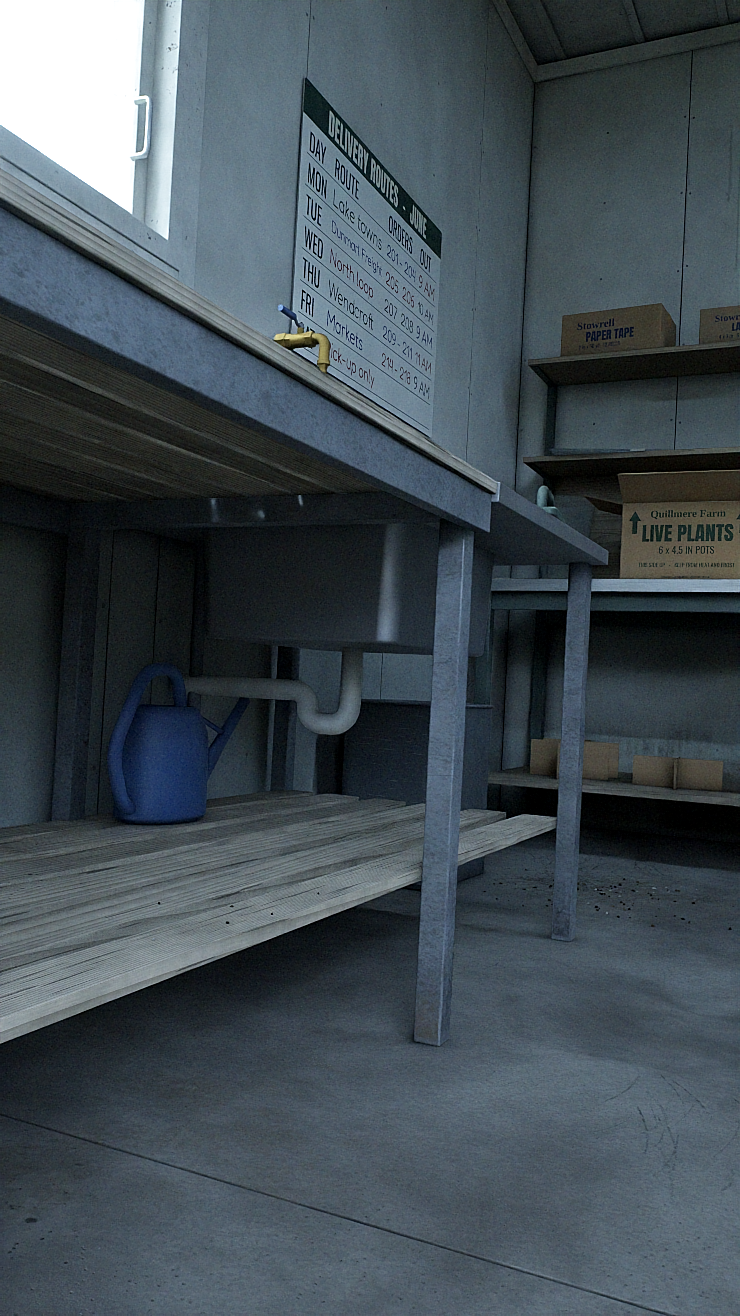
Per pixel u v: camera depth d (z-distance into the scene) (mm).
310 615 1703
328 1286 851
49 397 1082
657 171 3908
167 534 2013
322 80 2570
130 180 2007
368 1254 902
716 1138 1180
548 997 1695
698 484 3176
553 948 2023
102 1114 1159
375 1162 1077
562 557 2049
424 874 1453
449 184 3354
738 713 3697
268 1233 928
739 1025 1599
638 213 3932
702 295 3817
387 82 2907
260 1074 1300
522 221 4057
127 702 1699
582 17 3829
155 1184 1006
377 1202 994
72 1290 827
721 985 1821
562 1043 1474
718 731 3723
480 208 3623
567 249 4045
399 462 1191
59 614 1796
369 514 1516
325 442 1027
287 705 2387
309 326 2541
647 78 3941
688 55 3879
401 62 2987
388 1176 1047
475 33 3517
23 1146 1072
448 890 1443
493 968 1854
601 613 3864
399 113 2987
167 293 778
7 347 920
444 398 3382
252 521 1602
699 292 3822
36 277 665
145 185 2035
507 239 3900
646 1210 1005
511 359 3995
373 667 2963
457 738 1453
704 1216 999
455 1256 906
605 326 3684
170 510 1669
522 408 4094
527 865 2982
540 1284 870
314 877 1413
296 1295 836
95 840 1542
